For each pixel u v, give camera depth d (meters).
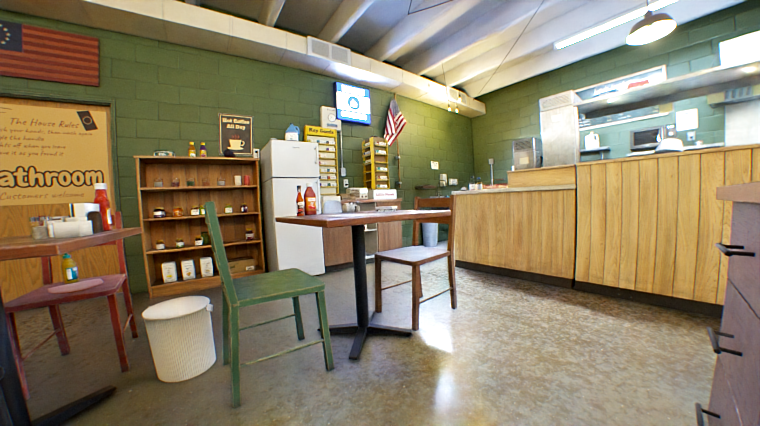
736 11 2.274
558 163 2.078
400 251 1.830
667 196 1.412
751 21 2.200
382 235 3.450
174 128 2.418
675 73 2.772
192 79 2.482
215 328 1.580
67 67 1.852
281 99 3.094
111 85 2.067
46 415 0.734
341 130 3.633
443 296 2.078
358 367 1.179
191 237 2.551
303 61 3.011
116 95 2.097
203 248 2.627
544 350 1.177
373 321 1.692
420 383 1.038
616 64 3.279
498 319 1.575
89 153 2.048
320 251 2.819
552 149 2.107
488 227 2.608
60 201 1.936
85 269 2.059
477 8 2.806
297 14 2.825
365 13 2.895
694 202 1.308
